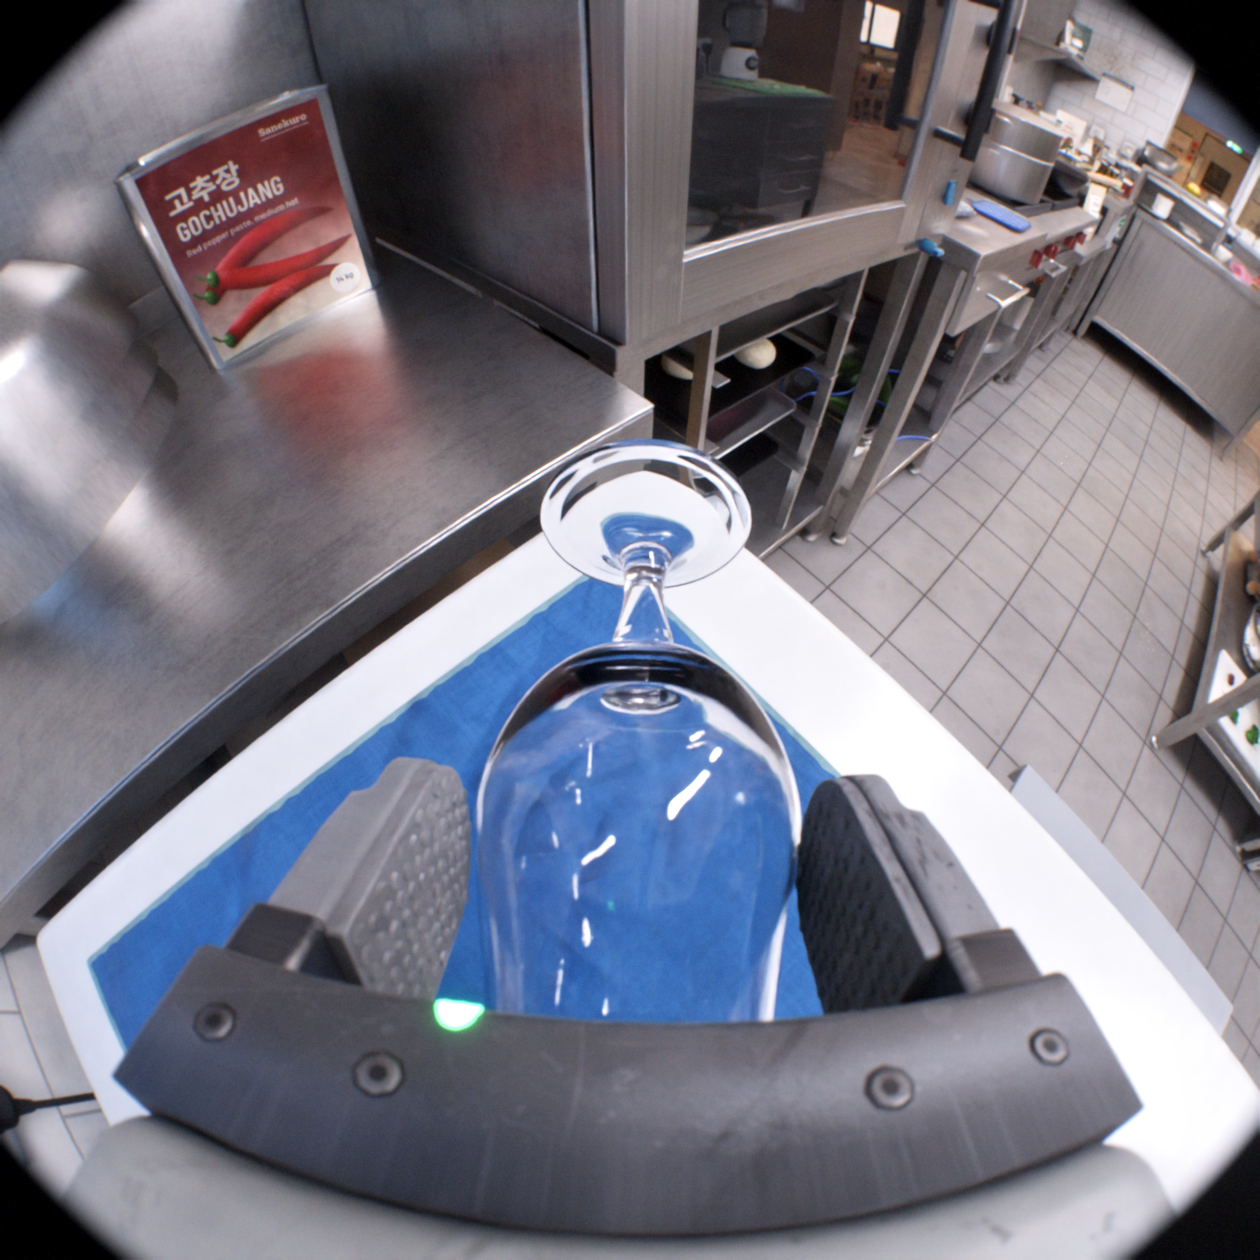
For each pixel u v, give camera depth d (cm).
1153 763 109.8
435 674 31.5
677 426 78.8
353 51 38.4
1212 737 93.1
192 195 33.0
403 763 9.3
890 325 84.9
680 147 31.4
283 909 5.6
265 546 36.5
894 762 28.8
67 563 36.2
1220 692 97.4
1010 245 71.4
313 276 48.9
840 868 8.5
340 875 6.4
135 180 27.7
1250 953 78.0
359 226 48.0
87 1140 18.8
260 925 5.3
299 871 6.4
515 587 34.4
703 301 46.4
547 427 41.5
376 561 35.5
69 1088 21.2
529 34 25.3
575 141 31.2
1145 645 127.5
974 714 119.3
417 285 55.2
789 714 30.3
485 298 92.6
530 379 44.7
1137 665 124.3
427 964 8.2
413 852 7.9
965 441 166.3
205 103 39.6
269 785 28.0
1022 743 115.1
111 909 23.3
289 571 35.3
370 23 33.1
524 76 28.9
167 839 26.0
